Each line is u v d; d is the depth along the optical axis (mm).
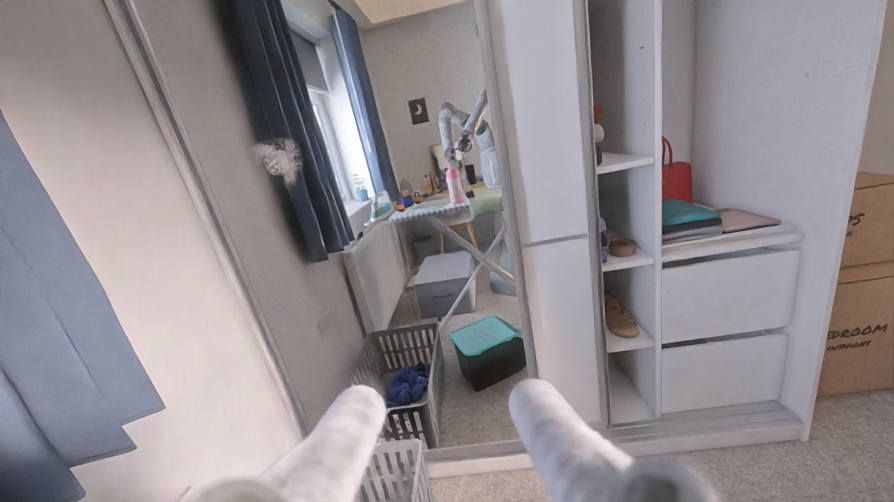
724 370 1189
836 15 839
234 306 1073
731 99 1207
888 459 1060
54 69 699
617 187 1254
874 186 1244
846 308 1182
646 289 1164
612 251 1137
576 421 70
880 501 965
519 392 87
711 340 1520
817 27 887
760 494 1038
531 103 901
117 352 623
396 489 1284
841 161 885
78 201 701
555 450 61
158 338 816
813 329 1046
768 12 1013
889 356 1237
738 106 1182
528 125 919
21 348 506
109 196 762
